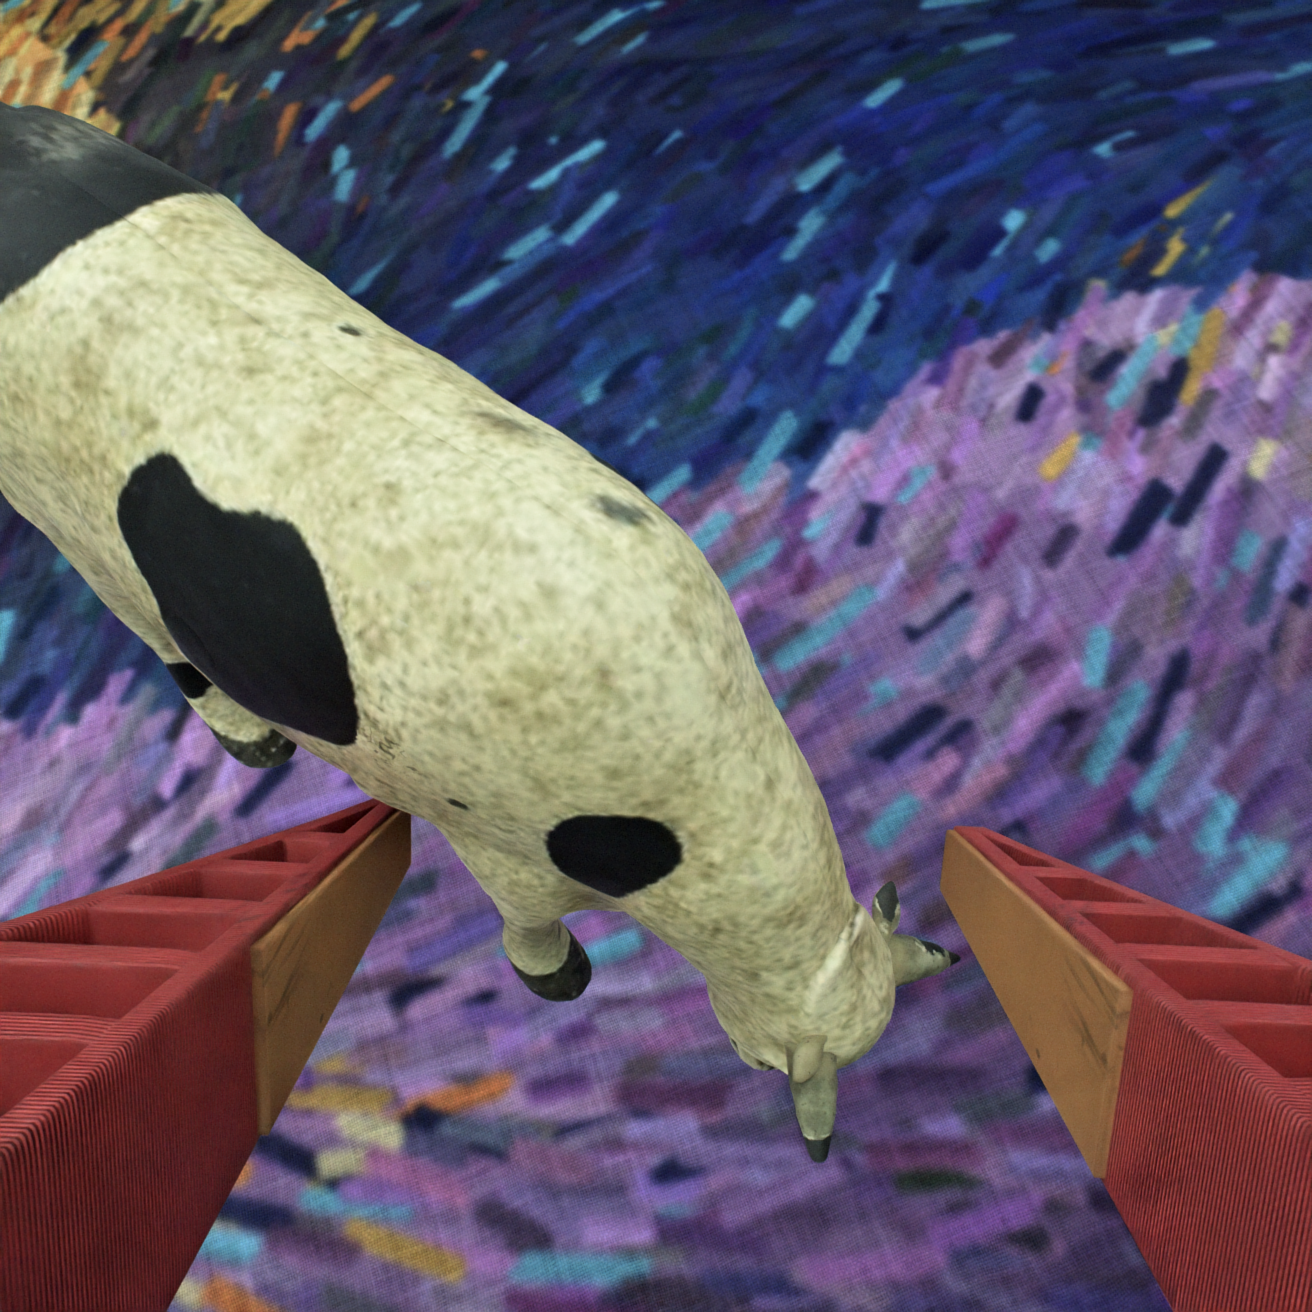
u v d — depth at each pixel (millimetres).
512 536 73
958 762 252
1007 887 97
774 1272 212
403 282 328
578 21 373
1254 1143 58
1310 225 312
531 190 341
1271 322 299
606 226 332
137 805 263
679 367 307
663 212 332
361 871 98
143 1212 59
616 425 300
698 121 348
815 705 261
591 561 73
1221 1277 61
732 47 362
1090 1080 77
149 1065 59
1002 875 100
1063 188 325
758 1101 225
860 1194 216
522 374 310
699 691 77
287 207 345
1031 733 254
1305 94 334
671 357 308
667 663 75
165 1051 61
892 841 246
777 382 302
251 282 83
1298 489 276
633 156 344
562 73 363
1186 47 346
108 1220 55
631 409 302
